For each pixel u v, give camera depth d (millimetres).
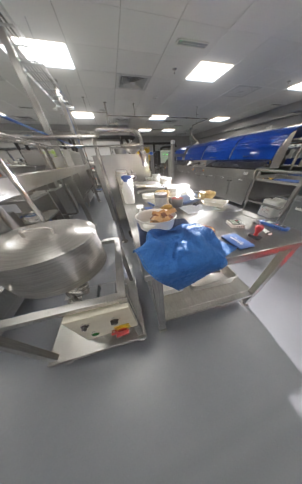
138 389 694
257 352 809
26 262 366
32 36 1426
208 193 1085
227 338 876
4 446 566
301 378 710
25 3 1244
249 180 2574
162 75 2393
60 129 5278
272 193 2877
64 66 2075
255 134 2799
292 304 1061
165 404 649
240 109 4287
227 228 685
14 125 4907
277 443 552
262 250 519
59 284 442
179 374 738
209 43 1756
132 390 692
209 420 606
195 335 897
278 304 1064
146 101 3438
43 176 1129
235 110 4363
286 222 1940
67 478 505
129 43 1712
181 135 8758
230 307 1056
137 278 1345
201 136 7898
